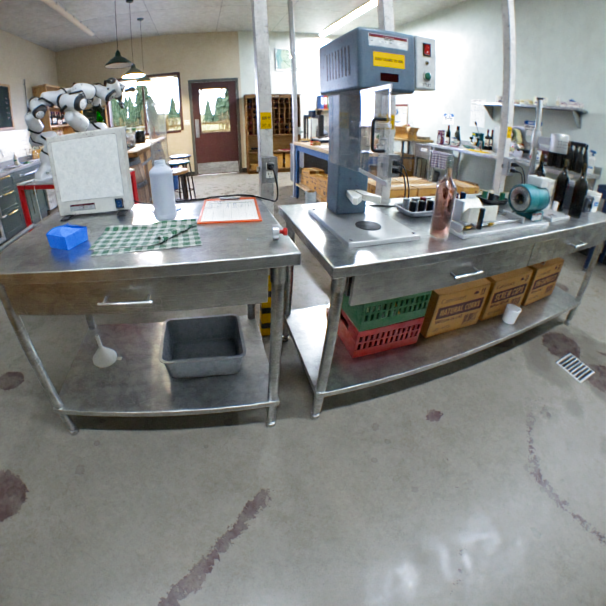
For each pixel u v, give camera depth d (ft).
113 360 4.129
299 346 4.327
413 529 1.980
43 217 14.091
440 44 12.424
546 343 3.869
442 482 2.384
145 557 2.013
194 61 19.179
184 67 19.269
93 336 4.715
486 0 8.649
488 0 8.546
